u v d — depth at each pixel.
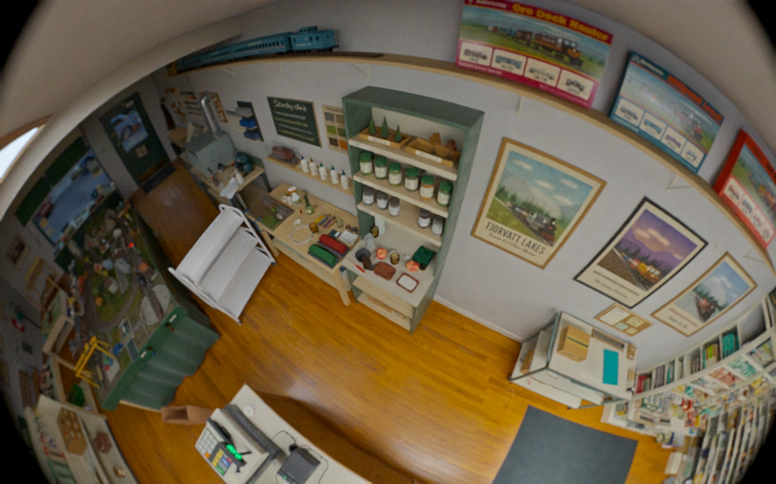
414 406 1.909
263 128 2.172
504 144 1.092
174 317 1.566
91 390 1.278
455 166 1.152
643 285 1.034
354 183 1.570
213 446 0.810
